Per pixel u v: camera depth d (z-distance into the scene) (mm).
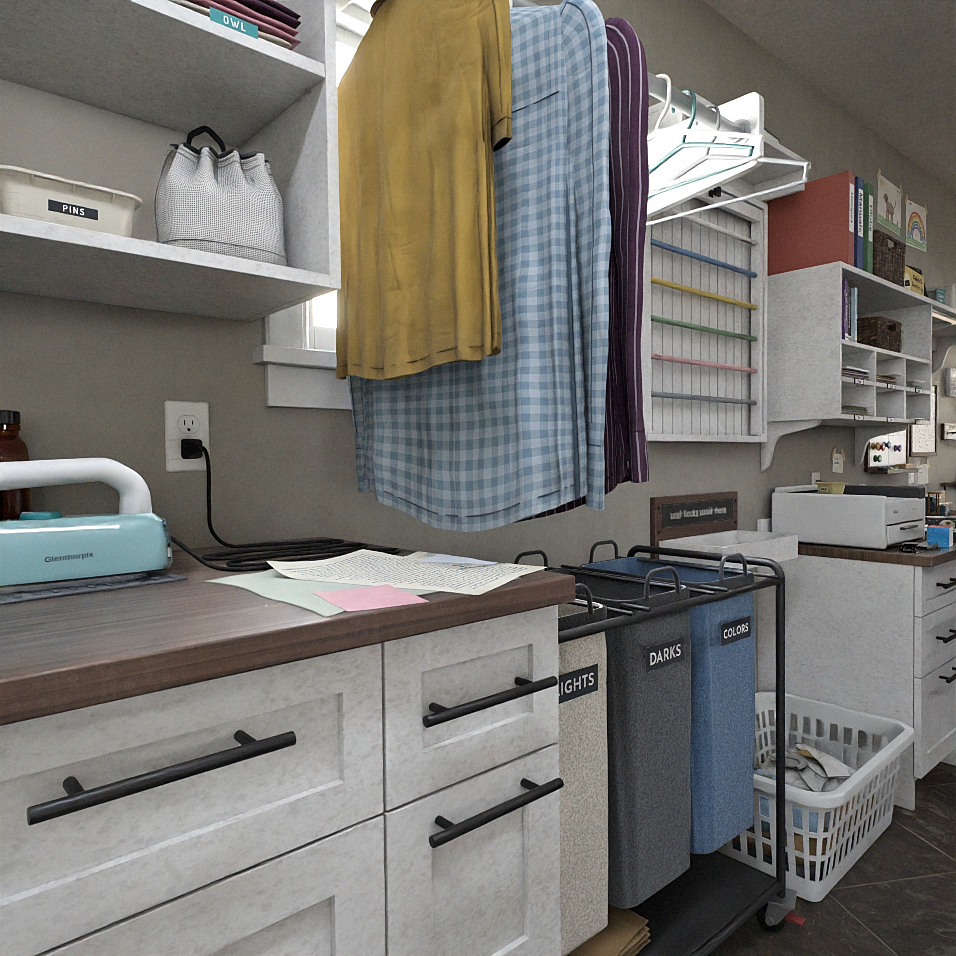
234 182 974
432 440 1091
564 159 897
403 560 996
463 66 876
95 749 539
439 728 770
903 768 2125
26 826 517
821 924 1606
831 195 2291
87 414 1068
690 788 1438
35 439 1024
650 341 1921
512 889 848
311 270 1028
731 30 2278
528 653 859
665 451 2072
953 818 2064
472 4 865
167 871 576
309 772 667
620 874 1264
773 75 2468
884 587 2148
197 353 1175
